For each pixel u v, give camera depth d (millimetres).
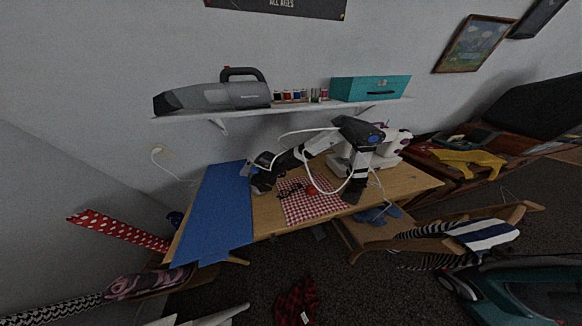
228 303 726
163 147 626
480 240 275
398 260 875
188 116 394
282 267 858
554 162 1766
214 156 744
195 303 729
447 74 777
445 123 1141
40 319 355
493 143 941
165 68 444
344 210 510
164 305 722
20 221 408
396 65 654
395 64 649
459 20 585
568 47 888
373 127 337
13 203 405
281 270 845
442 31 598
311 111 708
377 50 582
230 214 486
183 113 427
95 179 603
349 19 482
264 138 749
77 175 552
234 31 426
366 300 723
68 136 503
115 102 470
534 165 1721
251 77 527
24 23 323
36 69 375
